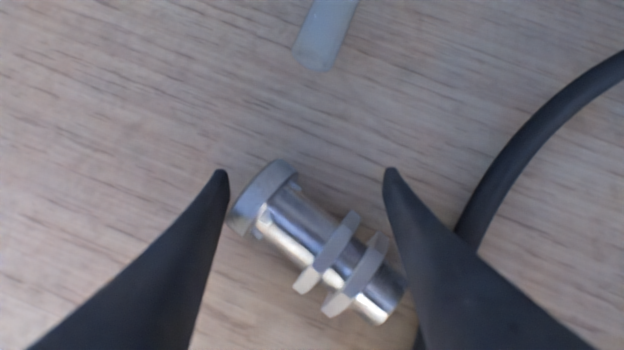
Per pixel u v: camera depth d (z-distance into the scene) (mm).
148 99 123
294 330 108
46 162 117
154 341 58
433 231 79
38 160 117
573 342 54
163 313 62
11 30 127
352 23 132
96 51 127
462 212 114
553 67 130
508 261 115
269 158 120
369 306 94
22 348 105
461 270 68
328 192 118
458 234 109
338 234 93
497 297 62
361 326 109
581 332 111
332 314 97
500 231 117
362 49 130
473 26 133
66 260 111
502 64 130
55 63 125
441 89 127
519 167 111
